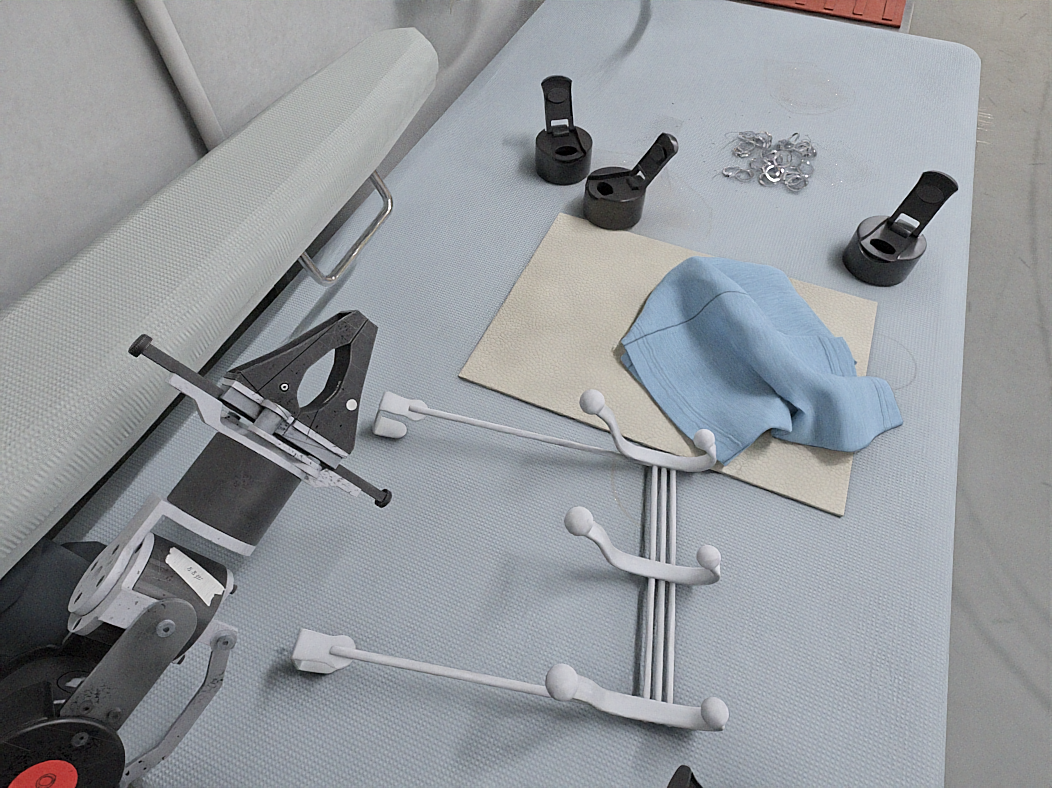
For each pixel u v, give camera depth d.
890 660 0.445
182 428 0.551
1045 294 1.877
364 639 0.450
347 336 0.393
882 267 0.634
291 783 0.401
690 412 0.553
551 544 0.492
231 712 0.424
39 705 0.301
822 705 0.428
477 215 0.715
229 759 0.408
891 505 0.513
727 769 0.406
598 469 0.530
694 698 0.430
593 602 0.466
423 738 0.415
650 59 0.913
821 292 0.643
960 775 1.176
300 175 0.484
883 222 0.657
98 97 0.459
